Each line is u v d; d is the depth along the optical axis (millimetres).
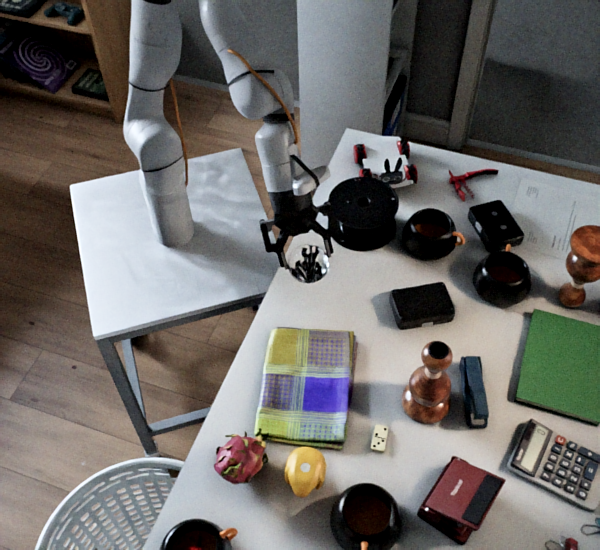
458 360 1408
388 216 1541
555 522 1212
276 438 1303
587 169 2760
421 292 1471
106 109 2957
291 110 1265
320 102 2373
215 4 1198
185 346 2299
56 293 2436
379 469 1274
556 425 1320
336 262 1563
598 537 1196
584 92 3045
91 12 2583
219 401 1361
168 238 1641
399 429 1320
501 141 2866
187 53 3255
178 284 1599
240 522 1220
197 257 1646
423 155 1764
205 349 2291
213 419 1338
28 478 2037
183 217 1611
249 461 1208
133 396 1741
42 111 3022
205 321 2357
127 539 1672
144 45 1294
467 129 2810
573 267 1376
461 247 1583
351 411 1344
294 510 1231
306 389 1359
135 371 2013
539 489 1247
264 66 3188
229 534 1177
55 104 3044
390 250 1581
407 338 1441
